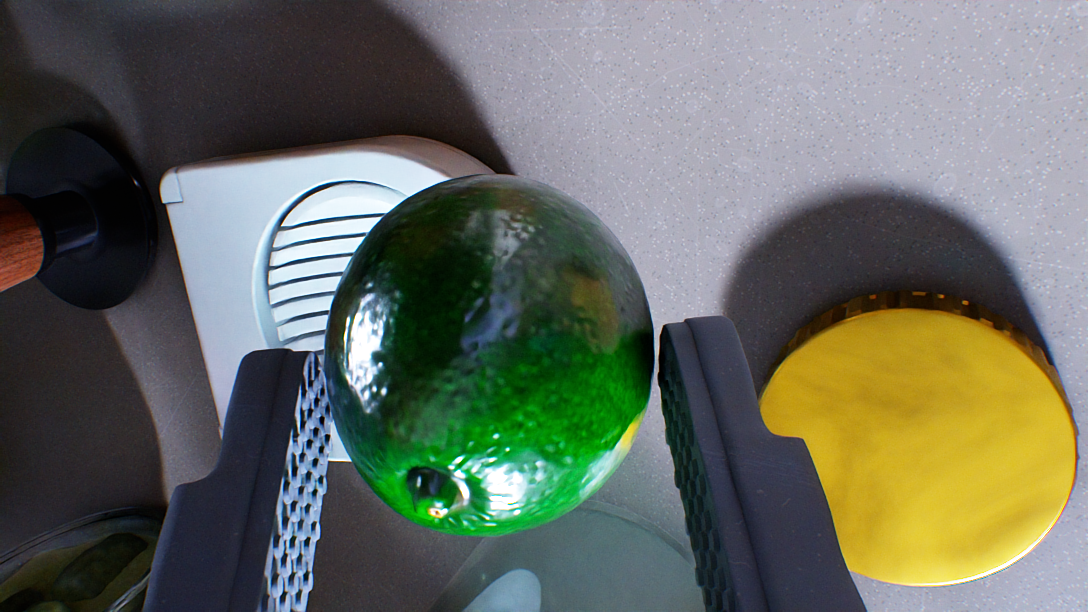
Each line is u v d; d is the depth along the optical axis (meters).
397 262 0.128
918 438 0.218
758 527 0.107
